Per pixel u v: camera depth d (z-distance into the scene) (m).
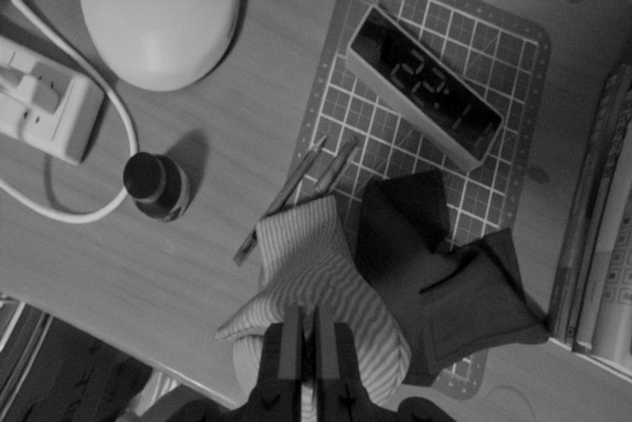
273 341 0.127
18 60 0.335
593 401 0.341
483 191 0.359
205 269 0.348
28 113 0.328
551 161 0.367
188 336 0.341
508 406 0.339
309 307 0.137
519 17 0.381
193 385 0.337
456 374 0.338
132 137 0.356
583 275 0.327
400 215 0.320
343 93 0.368
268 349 0.124
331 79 0.369
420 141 0.364
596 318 0.285
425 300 0.307
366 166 0.360
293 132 0.365
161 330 0.341
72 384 0.677
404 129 0.365
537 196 0.363
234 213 0.355
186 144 0.362
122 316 0.342
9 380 0.535
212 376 0.337
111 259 0.347
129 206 0.354
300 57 0.375
